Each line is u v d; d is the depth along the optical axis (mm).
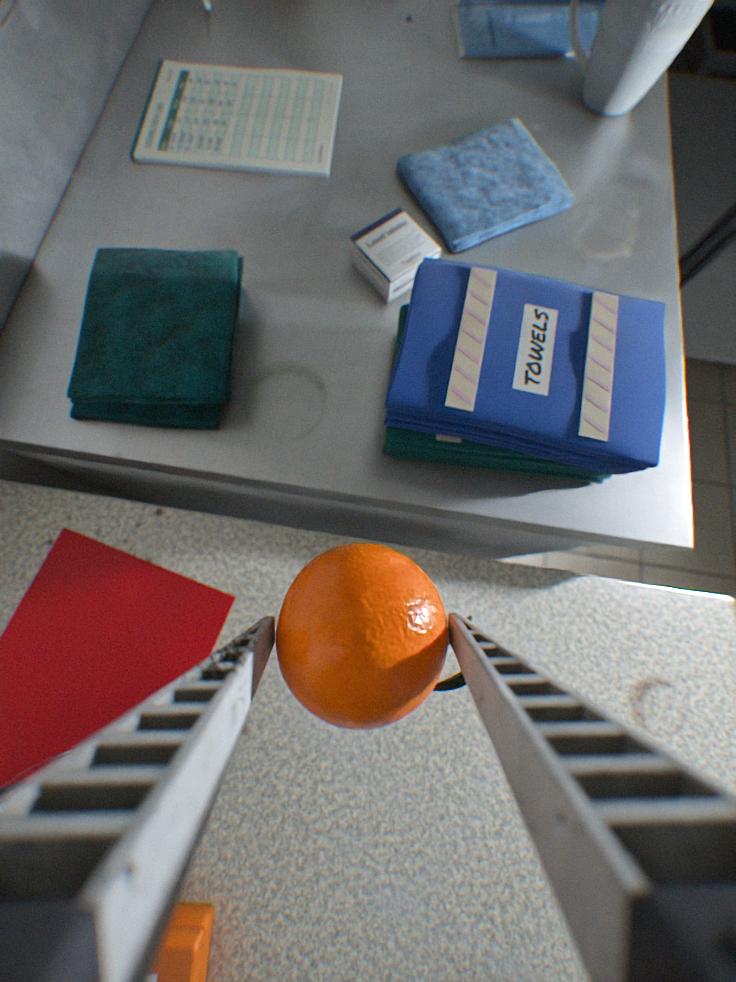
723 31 1491
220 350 314
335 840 300
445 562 355
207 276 333
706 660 338
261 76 445
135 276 330
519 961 284
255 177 413
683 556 1218
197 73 446
